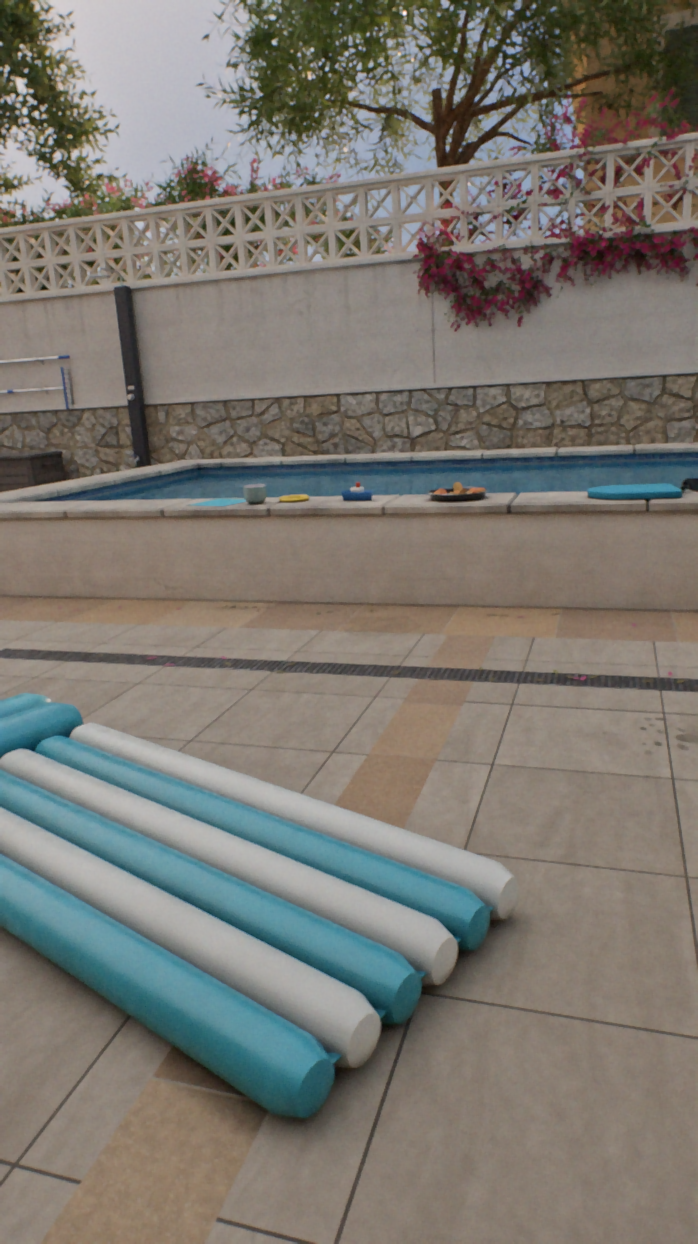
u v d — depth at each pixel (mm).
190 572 4238
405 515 3823
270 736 2478
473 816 1947
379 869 1553
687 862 1714
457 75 8275
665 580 3562
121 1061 1274
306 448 8035
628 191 6707
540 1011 1328
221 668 3132
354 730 2488
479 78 8859
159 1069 1254
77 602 4365
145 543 4270
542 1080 1196
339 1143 1113
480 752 2288
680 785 2039
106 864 1629
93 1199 1053
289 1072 1115
